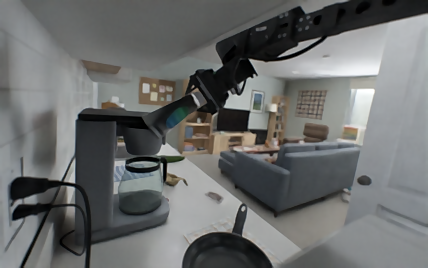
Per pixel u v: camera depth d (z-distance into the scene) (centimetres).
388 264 13.8
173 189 77.6
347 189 281.3
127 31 35.5
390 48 106.3
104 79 164.2
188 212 62.5
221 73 39.5
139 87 377.1
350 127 446.8
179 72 418.5
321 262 13.3
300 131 570.9
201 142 478.5
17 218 26.7
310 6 178.5
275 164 230.3
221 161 332.2
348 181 301.8
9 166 25.4
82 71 107.0
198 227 55.5
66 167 66.3
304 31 29.4
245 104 541.1
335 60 338.4
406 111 100.5
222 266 42.0
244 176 256.8
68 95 66.5
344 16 25.6
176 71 414.4
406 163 99.4
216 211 64.8
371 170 112.5
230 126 491.4
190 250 42.1
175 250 46.0
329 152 252.7
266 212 225.0
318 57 331.5
